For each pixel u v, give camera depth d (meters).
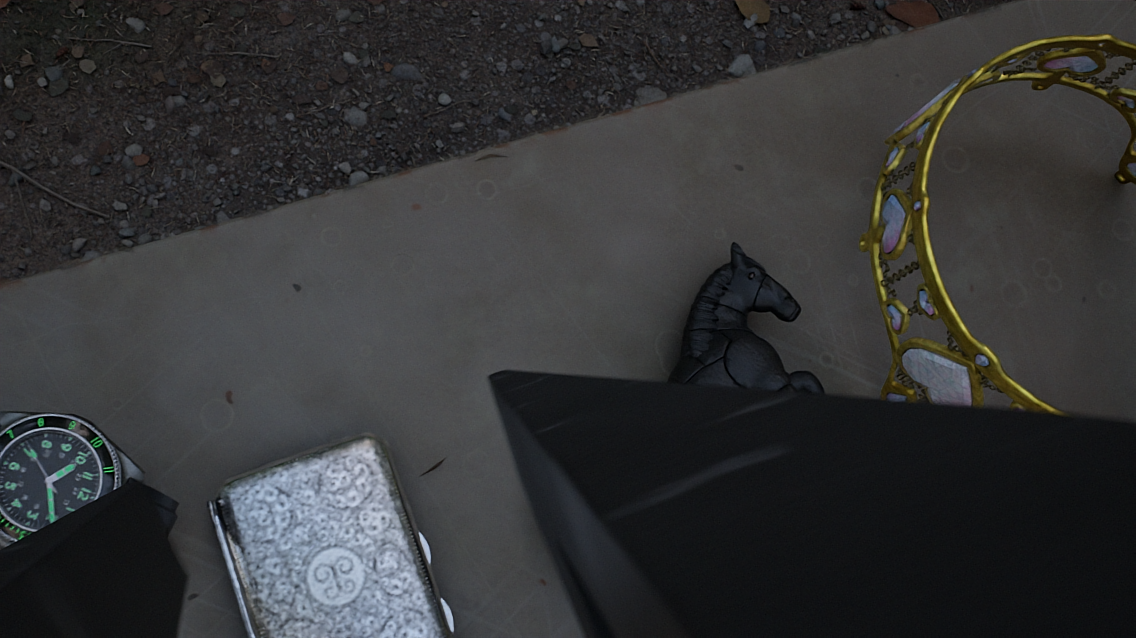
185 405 0.431
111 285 0.437
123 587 0.087
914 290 0.490
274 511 0.410
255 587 0.404
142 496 0.093
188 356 0.435
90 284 0.436
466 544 0.435
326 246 0.454
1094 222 0.512
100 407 0.426
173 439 0.427
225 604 0.416
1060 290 0.501
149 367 0.432
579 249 0.470
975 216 0.503
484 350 0.454
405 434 0.441
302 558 0.406
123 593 0.086
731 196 0.487
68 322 0.431
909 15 1.652
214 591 0.417
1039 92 0.524
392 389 0.445
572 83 1.547
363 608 0.406
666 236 0.478
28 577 0.074
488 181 0.471
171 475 0.424
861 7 1.640
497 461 0.444
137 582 0.089
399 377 0.446
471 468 0.442
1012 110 0.519
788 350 0.475
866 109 0.507
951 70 0.519
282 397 0.437
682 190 0.484
